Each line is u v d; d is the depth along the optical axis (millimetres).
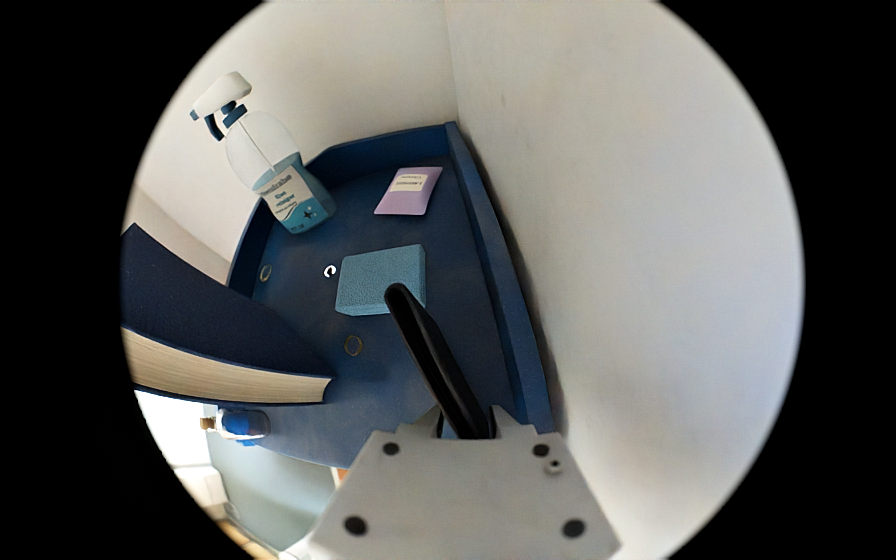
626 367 61
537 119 83
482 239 178
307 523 460
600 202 63
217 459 527
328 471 653
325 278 241
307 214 252
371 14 112
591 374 89
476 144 241
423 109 293
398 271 199
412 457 55
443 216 261
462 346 194
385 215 273
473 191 201
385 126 306
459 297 215
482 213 188
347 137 302
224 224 330
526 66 67
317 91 199
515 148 125
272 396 112
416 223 260
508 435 76
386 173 317
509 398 170
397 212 256
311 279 243
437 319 207
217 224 316
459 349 194
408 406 174
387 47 173
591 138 54
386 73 214
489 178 226
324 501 562
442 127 273
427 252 240
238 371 82
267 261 273
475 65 131
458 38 137
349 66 182
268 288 248
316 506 537
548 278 131
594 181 62
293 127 237
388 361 194
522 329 144
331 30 114
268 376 109
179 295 58
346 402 177
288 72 144
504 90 103
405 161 318
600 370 80
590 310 86
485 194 198
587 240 78
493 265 165
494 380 179
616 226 58
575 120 57
